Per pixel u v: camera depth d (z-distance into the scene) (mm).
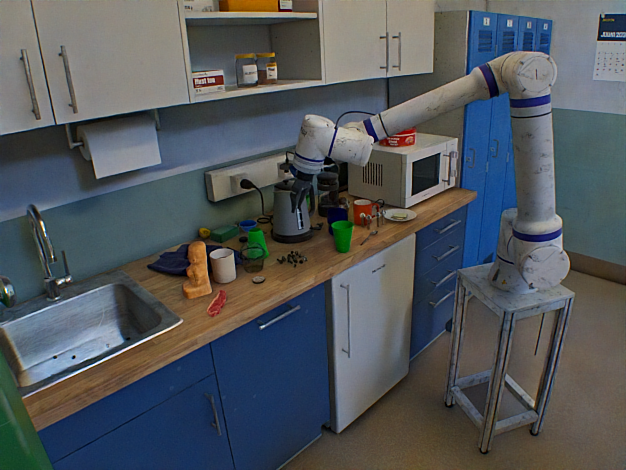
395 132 1456
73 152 1422
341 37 1700
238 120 1856
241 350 1388
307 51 1693
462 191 2241
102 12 1081
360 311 1782
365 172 2117
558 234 1339
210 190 1806
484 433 1757
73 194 1455
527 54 1152
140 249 1683
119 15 1113
